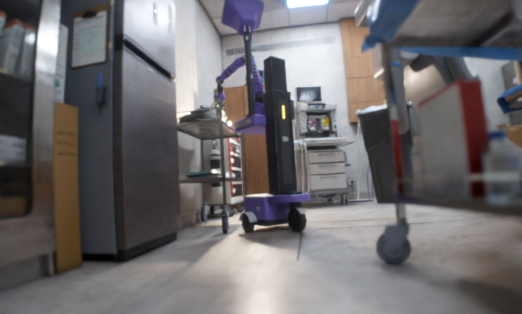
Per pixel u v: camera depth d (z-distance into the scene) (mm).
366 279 942
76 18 1445
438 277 887
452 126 766
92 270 1220
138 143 1502
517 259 945
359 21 1917
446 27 1027
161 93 1791
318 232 1884
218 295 888
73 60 1433
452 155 776
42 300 848
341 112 4663
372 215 2544
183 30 2851
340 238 1646
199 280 1046
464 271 909
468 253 1108
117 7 1427
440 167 844
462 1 855
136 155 1477
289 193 1927
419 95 1876
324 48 4765
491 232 1425
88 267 1272
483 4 866
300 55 4810
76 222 1288
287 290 898
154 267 1252
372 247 1376
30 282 1031
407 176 3351
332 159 3771
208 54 4282
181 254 1486
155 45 1743
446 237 1435
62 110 1248
